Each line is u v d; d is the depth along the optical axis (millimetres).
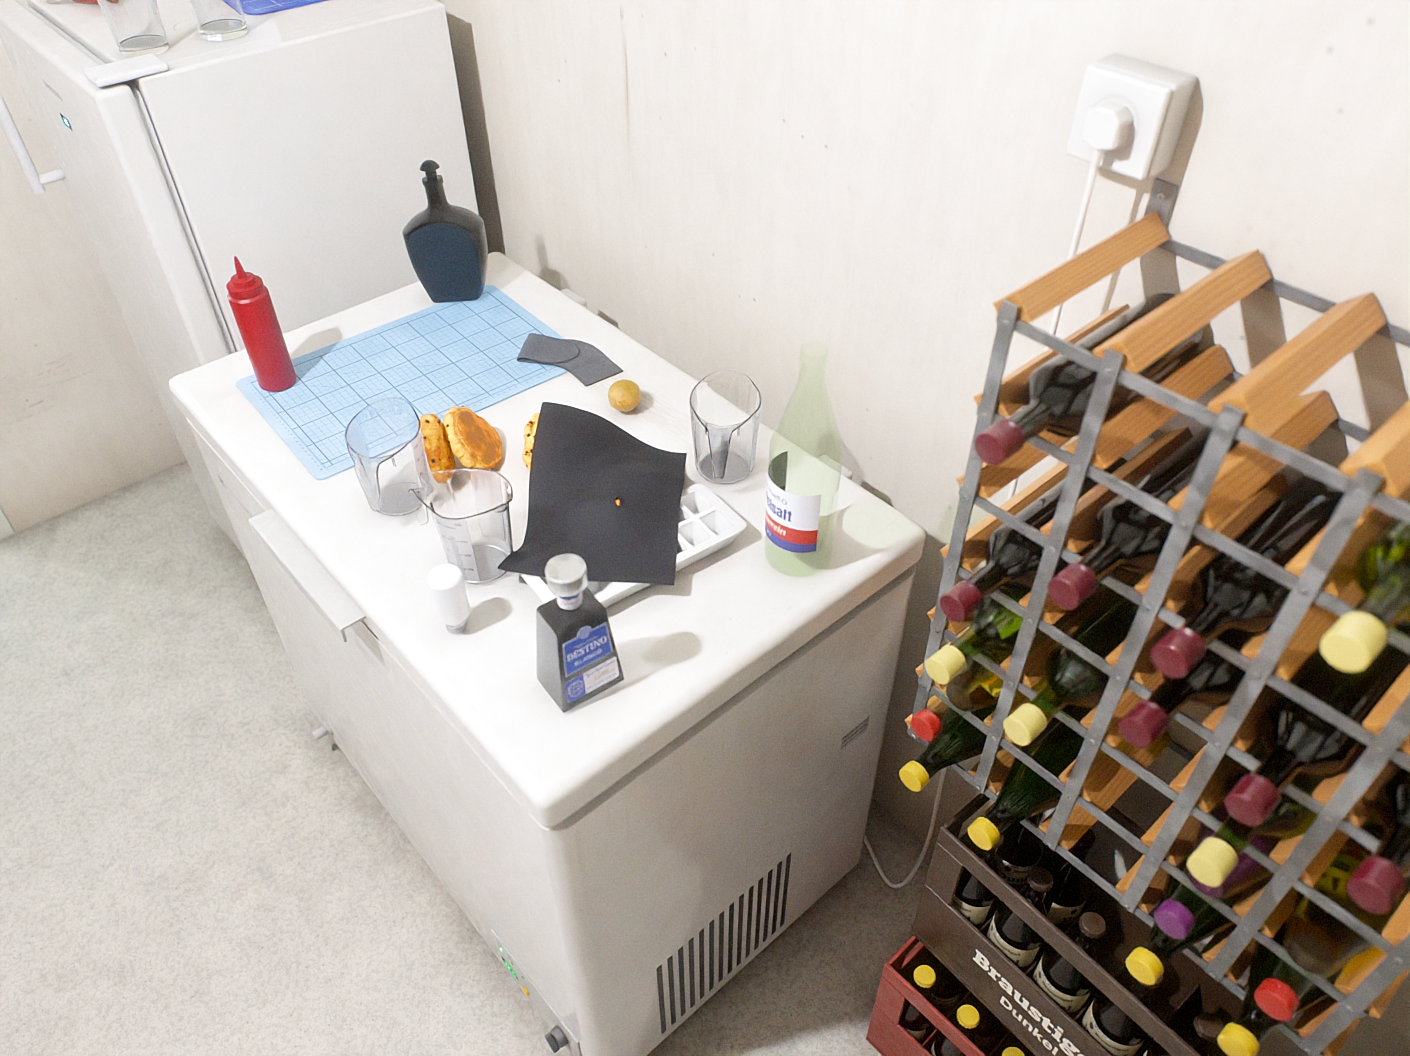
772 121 1377
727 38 1370
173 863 1919
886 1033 1608
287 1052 1674
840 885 1877
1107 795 1268
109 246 1916
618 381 1497
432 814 1577
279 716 2161
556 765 1069
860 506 1358
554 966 1392
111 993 1745
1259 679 900
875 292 1378
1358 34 836
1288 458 790
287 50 1602
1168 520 899
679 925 1442
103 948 1802
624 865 1228
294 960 1784
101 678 2239
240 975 1766
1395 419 803
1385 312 916
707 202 1558
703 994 1659
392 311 1720
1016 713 1076
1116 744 1085
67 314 2398
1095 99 973
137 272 1826
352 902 1860
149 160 1551
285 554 1332
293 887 1882
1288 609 846
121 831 1968
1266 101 910
